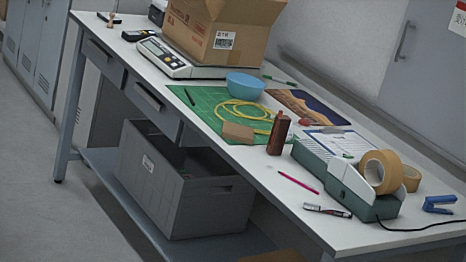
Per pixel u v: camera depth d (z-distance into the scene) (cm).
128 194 320.2
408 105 262.7
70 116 332.9
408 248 212.9
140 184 312.6
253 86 264.4
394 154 205.4
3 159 353.3
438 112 251.9
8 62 459.1
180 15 284.1
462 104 243.8
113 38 297.5
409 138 266.4
